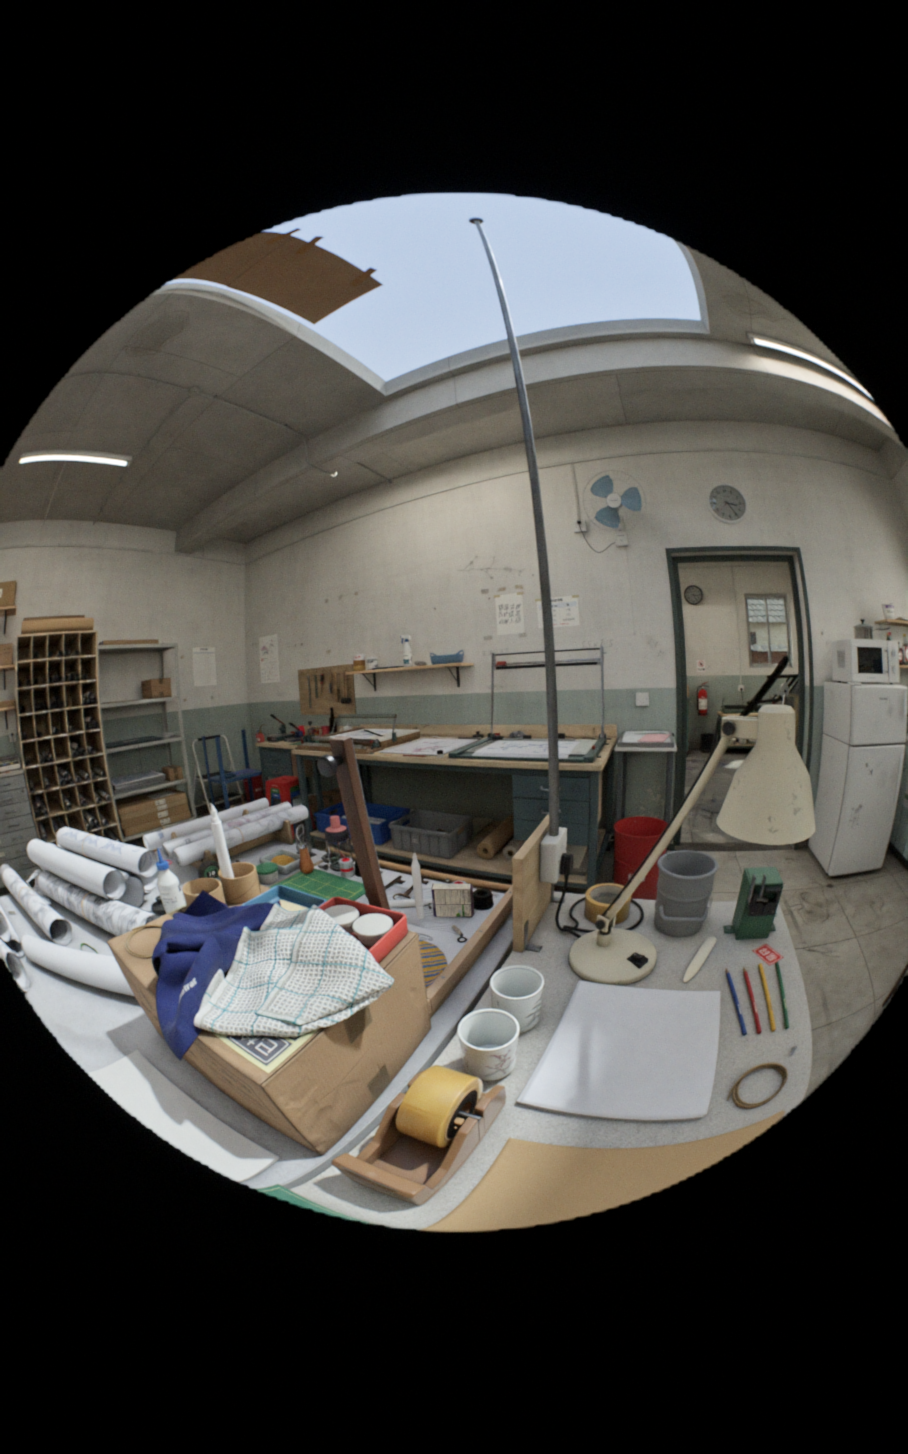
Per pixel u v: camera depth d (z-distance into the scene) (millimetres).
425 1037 480
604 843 2528
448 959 667
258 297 958
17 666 1736
